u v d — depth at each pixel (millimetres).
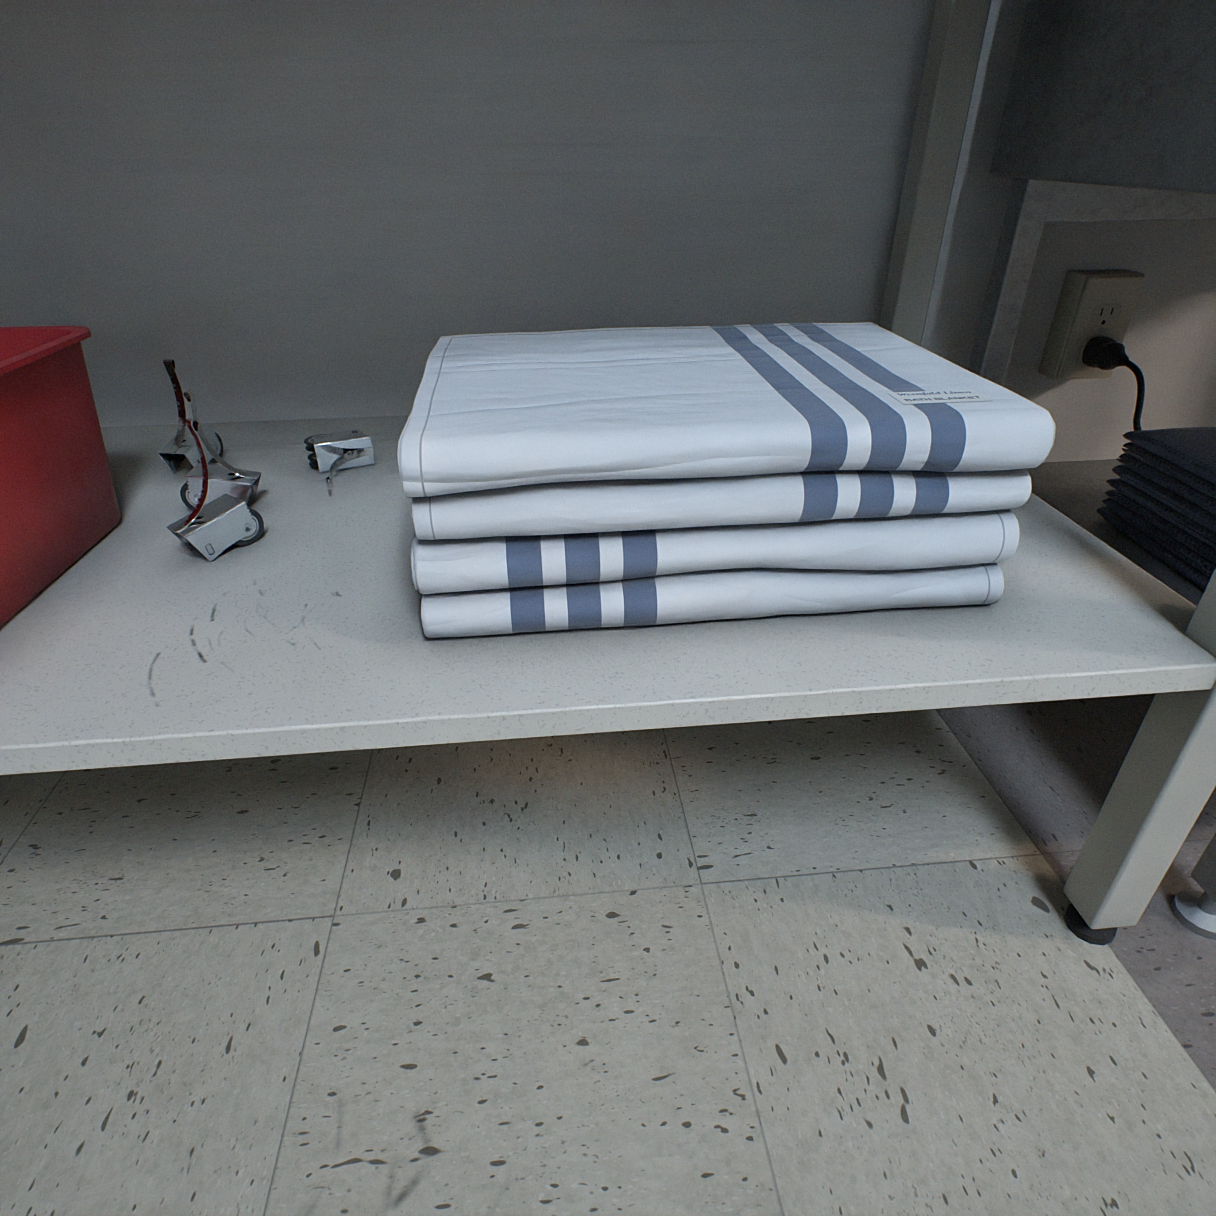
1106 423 1014
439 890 647
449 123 768
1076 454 1034
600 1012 555
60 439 548
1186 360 978
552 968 585
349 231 810
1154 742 510
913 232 793
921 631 487
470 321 869
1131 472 767
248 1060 529
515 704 428
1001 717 831
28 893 647
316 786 751
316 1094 509
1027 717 831
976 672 450
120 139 749
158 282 818
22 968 589
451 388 500
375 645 479
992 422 441
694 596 478
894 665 456
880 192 840
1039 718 829
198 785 754
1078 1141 482
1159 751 507
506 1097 507
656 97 774
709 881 652
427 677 450
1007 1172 468
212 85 734
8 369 482
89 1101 507
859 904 631
